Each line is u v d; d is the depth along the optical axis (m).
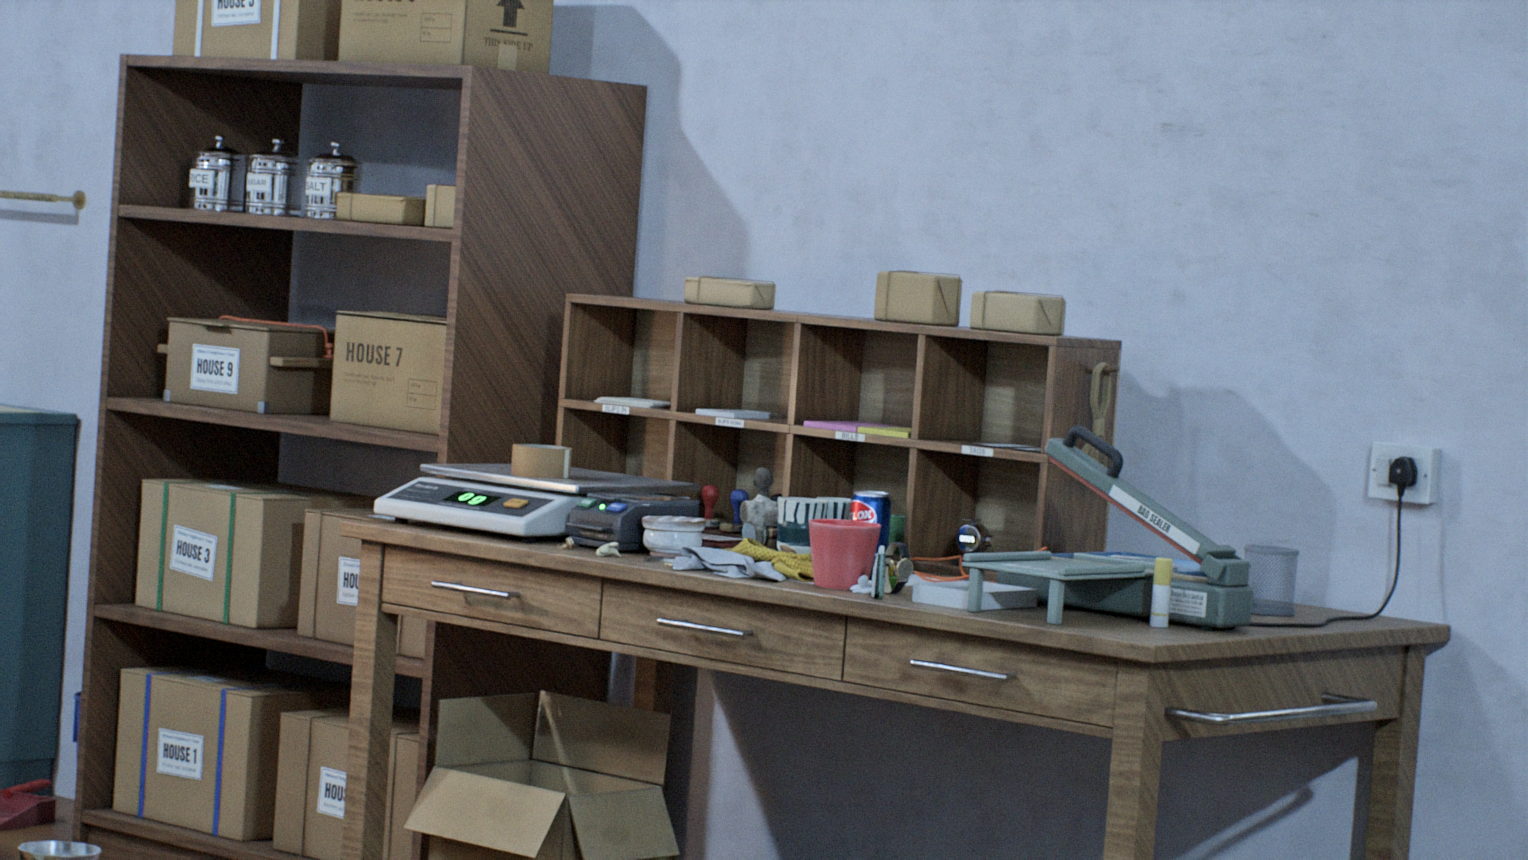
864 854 6.324
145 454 7.012
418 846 6.384
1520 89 5.506
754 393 6.292
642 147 6.636
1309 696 5.344
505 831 5.899
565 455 5.991
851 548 5.415
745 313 6.084
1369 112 5.675
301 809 6.654
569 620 5.724
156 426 7.026
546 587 5.756
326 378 6.860
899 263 6.274
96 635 6.964
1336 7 5.713
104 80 7.635
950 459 5.921
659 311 6.433
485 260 6.366
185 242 7.037
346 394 6.633
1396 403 5.644
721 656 5.521
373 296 7.113
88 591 6.962
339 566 6.602
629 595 5.642
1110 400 5.795
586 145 6.527
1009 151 6.122
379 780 6.034
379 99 7.102
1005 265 6.128
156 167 6.967
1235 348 5.834
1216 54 5.857
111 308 6.918
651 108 6.643
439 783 6.038
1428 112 5.608
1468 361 5.563
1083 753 6.025
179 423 7.068
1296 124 5.760
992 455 5.753
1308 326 5.746
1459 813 5.574
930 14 6.230
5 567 7.577
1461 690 5.571
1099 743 6.004
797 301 6.421
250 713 6.743
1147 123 5.943
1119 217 5.978
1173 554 5.910
